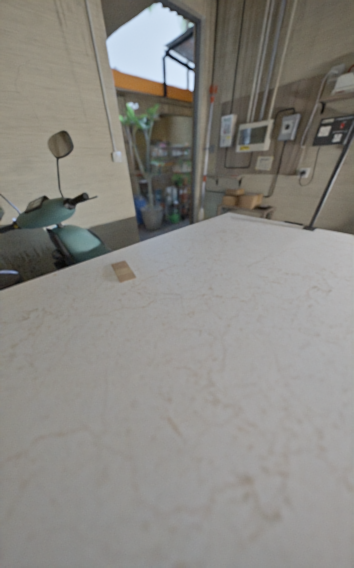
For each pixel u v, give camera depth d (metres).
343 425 0.280
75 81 1.094
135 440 0.277
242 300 0.533
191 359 0.384
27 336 0.457
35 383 0.356
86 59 1.084
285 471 0.242
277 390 0.326
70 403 0.324
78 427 0.293
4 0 0.820
